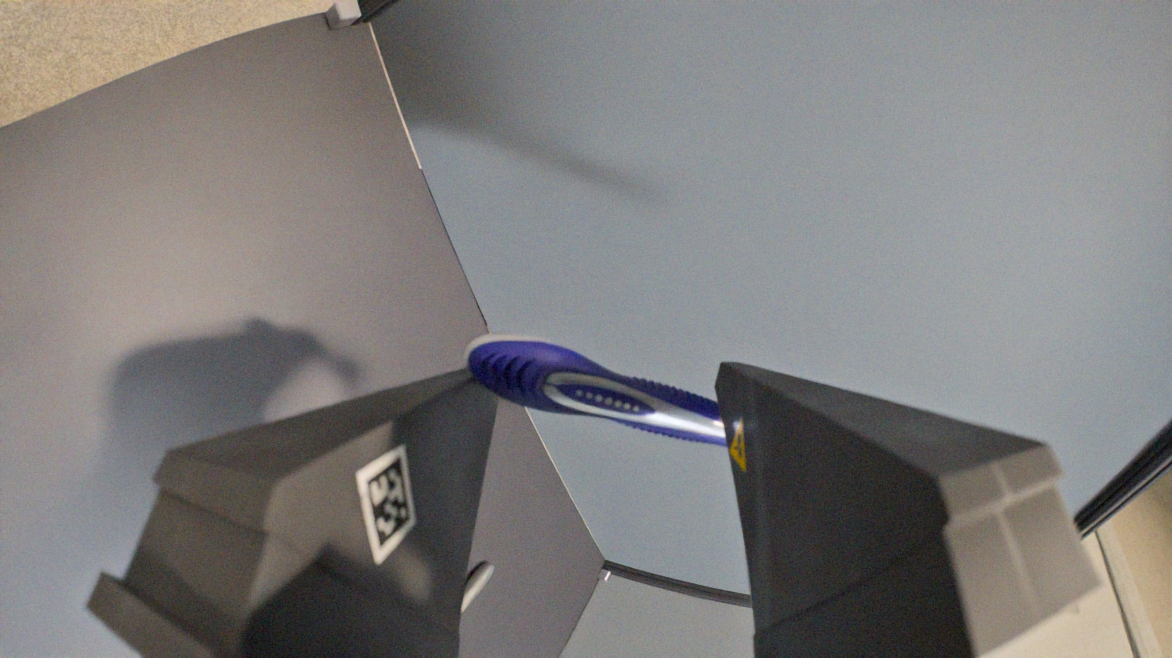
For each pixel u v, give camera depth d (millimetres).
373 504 50
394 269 303
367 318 285
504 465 444
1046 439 183
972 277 170
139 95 104
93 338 107
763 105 181
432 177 313
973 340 190
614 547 658
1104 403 135
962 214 155
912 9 106
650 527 546
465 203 316
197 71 131
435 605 65
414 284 322
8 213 58
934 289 190
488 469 421
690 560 574
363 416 60
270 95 182
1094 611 280
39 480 74
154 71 107
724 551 510
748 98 183
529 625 506
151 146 121
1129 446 129
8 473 60
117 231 114
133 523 120
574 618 633
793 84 166
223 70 146
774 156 197
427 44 231
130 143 109
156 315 143
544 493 520
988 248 154
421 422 69
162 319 147
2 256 59
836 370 263
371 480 50
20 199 62
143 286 134
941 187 154
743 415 94
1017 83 94
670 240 263
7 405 63
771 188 210
